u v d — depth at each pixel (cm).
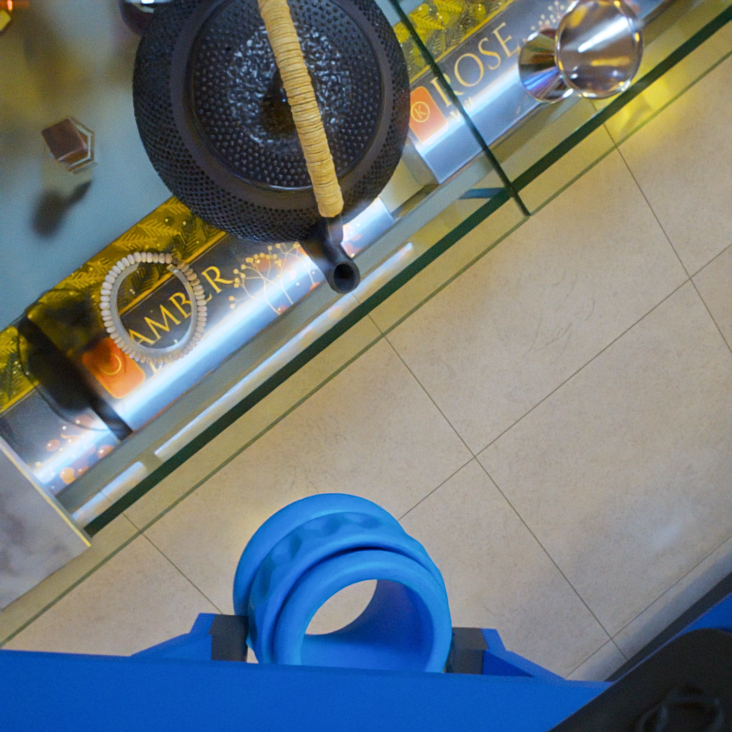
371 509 23.3
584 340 157.7
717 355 166.5
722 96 152.9
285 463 147.7
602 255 154.3
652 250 156.8
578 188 149.8
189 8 40.0
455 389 153.0
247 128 40.2
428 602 20.1
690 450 170.4
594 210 151.7
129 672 16.3
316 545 20.2
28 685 15.6
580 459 163.9
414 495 156.1
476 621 166.7
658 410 166.0
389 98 43.0
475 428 156.1
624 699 6.7
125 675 16.2
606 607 174.5
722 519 177.0
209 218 44.7
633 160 151.3
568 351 157.3
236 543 148.9
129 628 147.5
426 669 20.5
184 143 41.2
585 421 162.1
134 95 42.6
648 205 154.3
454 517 159.5
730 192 158.3
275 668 17.0
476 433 156.4
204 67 39.2
